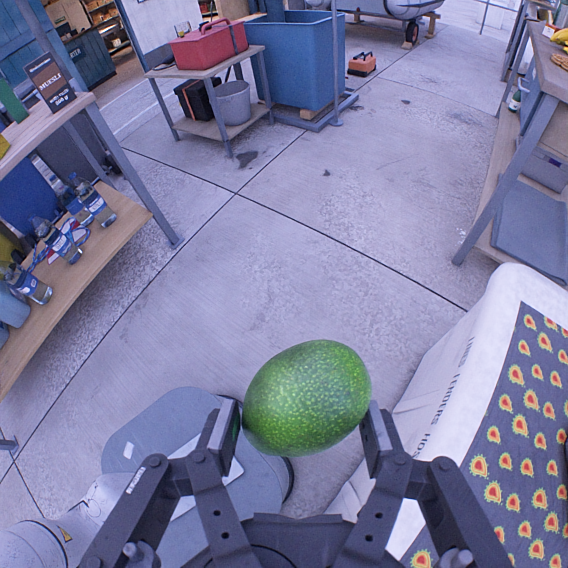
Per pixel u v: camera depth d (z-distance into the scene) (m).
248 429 0.130
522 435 0.309
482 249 0.971
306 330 1.087
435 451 0.340
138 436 0.678
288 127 1.789
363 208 1.346
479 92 1.917
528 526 0.234
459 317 1.013
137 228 1.142
